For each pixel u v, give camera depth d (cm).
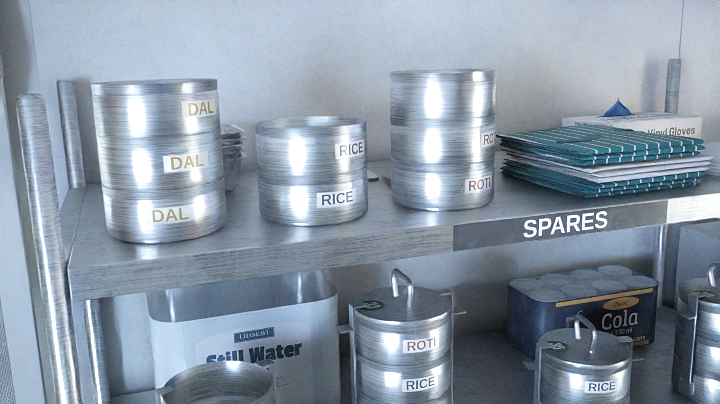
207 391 87.6
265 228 75.3
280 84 113.0
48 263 62.3
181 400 85.1
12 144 101.7
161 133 67.6
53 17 100.0
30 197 61.1
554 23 127.9
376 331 85.1
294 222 75.4
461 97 77.8
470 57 123.5
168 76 106.9
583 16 129.6
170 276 66.2
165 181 68.7
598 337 102.3
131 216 69.4
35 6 98.9
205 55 108.1
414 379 85.3
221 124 103.0
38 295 107.2
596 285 125.3
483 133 80.1
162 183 68.6
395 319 84.0
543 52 128.3
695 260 141.0
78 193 97.3
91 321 106.4
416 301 89.5
